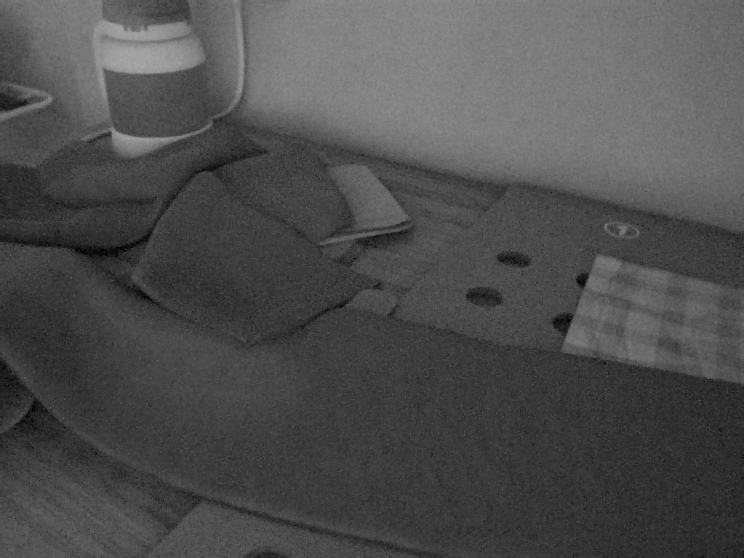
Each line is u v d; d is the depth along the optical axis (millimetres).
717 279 467
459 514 283
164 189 497
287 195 531
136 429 317
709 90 503
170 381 343
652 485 298
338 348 374
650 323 415
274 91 717
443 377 361
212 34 723
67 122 928
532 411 337
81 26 823
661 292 447
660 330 409
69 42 848
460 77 601
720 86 498
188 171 522
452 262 477
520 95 581
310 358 360
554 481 298
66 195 527
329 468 304
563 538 272
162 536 283
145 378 343
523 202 569
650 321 417
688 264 485
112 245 480
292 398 339
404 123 653
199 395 338
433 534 275
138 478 310
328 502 287
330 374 356
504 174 624
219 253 464
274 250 470
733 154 515
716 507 288
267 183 557
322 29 651
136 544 279
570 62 546
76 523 287
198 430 322
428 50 605
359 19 625
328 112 693
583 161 579
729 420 335
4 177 533
